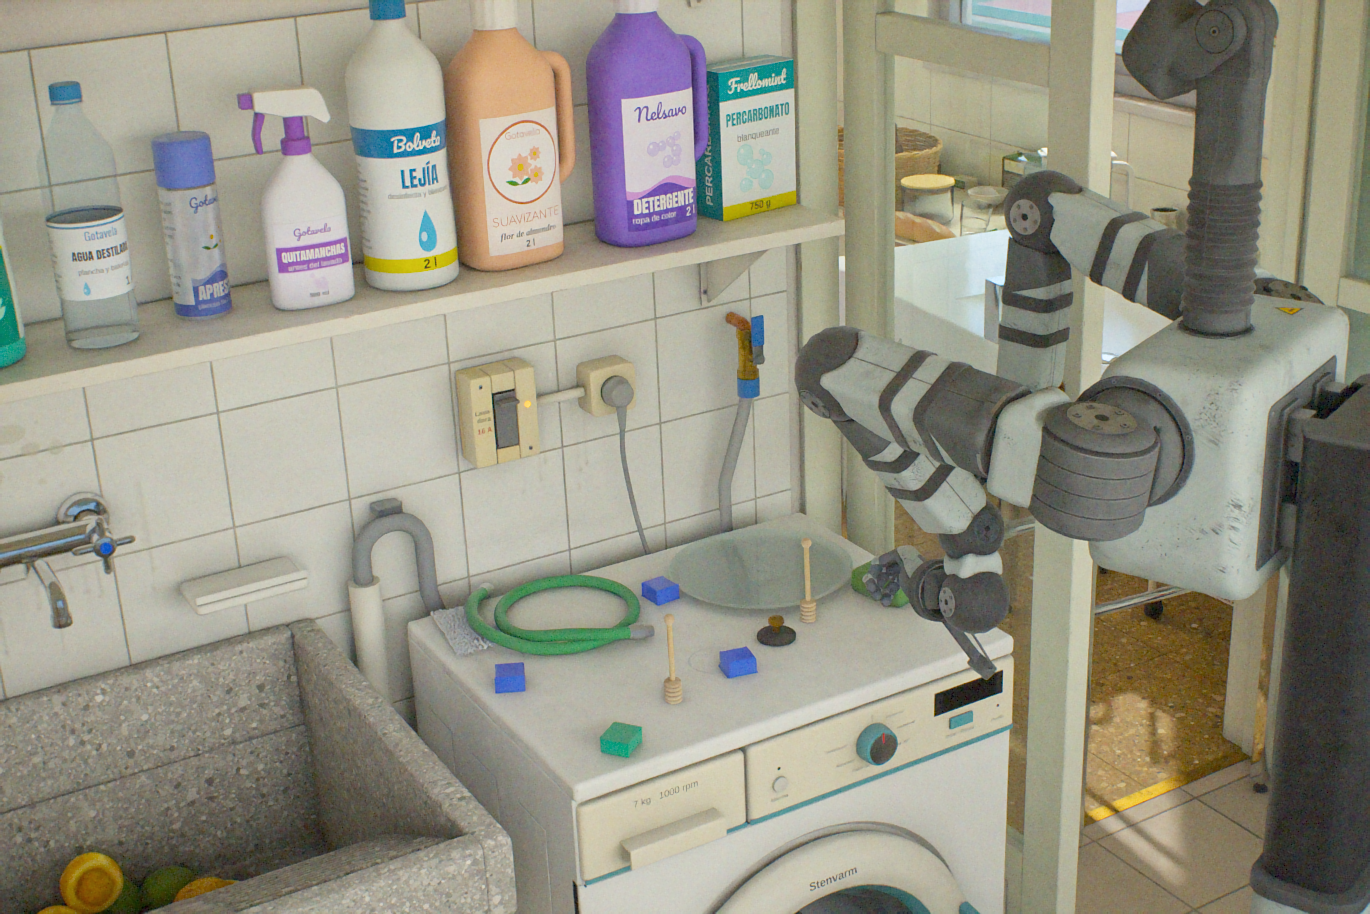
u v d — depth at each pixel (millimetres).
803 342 2584
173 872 2207
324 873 1851
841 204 4574
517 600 2352
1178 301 1904
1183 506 1616
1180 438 1590
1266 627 3285
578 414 2435
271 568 2232
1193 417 1583
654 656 2198
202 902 1891
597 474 2479
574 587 2382
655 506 2545
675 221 2237
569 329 2388
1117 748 3567
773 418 2605
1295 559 1624
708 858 2067
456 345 2310
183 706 2223
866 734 2115
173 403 2140
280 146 2114
